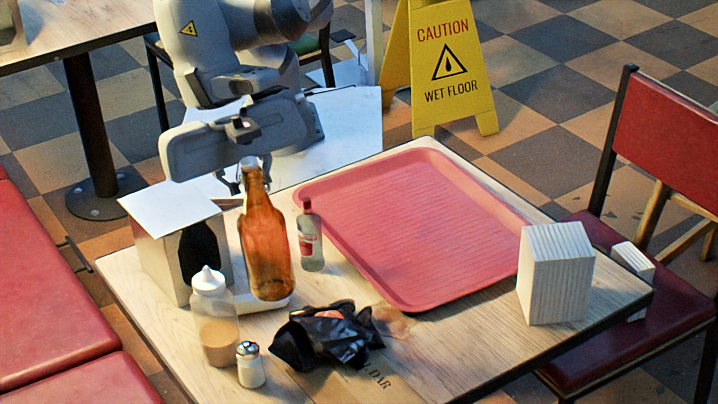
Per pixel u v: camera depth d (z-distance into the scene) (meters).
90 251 2.823
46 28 2.535
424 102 3.108
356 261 1.612
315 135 2.087
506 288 1.549
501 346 1.434
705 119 1.801
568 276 1.415
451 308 1.519
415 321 1.500
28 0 2.704
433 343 1.453
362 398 1.361
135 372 1.807
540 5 4.041
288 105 1.378
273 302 1.535
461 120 3.310
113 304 2.612
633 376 2.229
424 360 1.423
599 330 1.467
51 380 1.795
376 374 1.401
